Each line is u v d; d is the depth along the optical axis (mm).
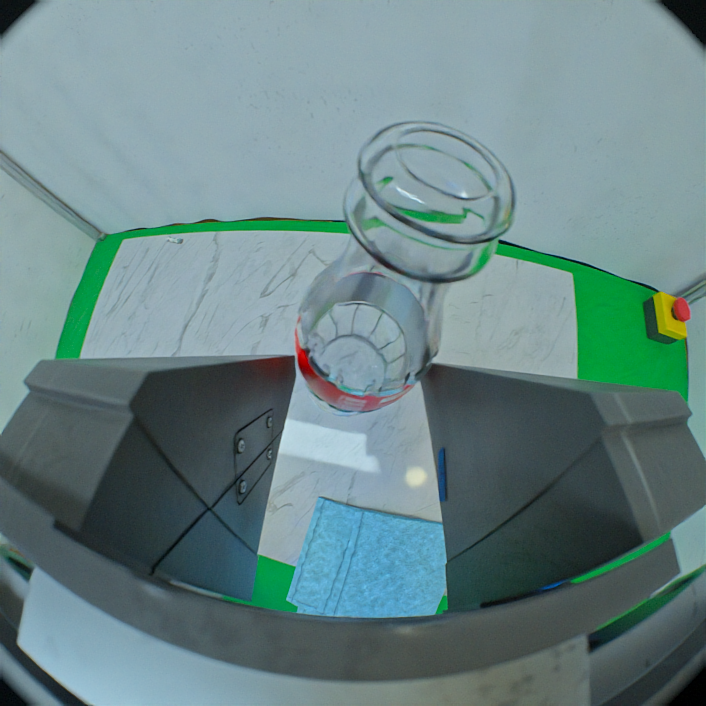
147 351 453
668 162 143
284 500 364
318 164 342
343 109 253
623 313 352
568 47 103
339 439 374
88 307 519
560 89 150
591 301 366
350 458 366
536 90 162
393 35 153
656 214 216
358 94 230
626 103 119
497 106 197
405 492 346
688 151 110
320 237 452
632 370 329
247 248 469
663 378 313
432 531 311
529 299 380
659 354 323
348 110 254
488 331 379
